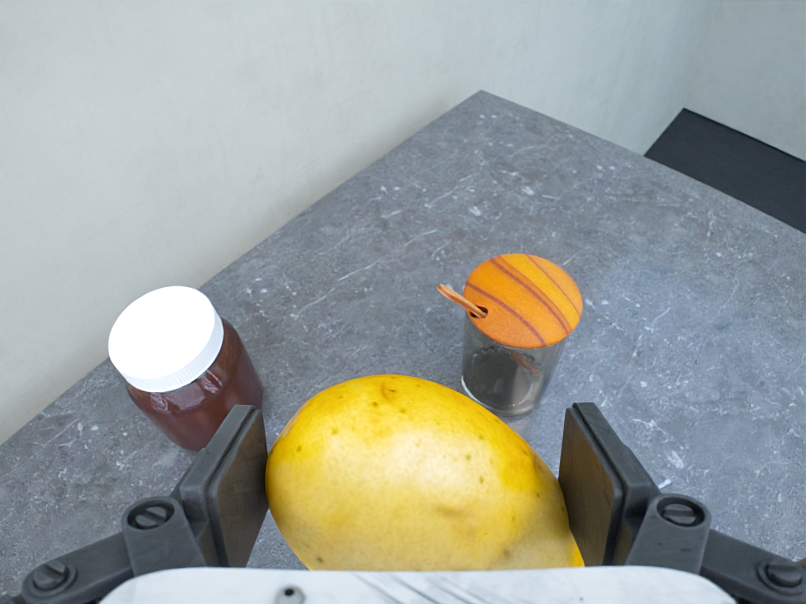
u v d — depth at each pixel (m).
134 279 0.473
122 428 0.392
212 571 0.073
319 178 0.609
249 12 0.422
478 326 0.311
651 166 0.575
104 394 0.412
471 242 0.506
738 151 2.046
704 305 0.446
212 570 0.073
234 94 0.457
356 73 0.564
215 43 0.413
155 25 0.364
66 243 0.398
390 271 0.486
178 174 0.454
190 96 0.422
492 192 0.552
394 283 0.476
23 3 0.282
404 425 0.119
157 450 0.380
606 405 0.390
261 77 0.470
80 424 0.394
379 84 0.603
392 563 0.113
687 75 1.981
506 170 0.576
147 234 0.460
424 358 0.424
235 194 0.521
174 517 0.094
